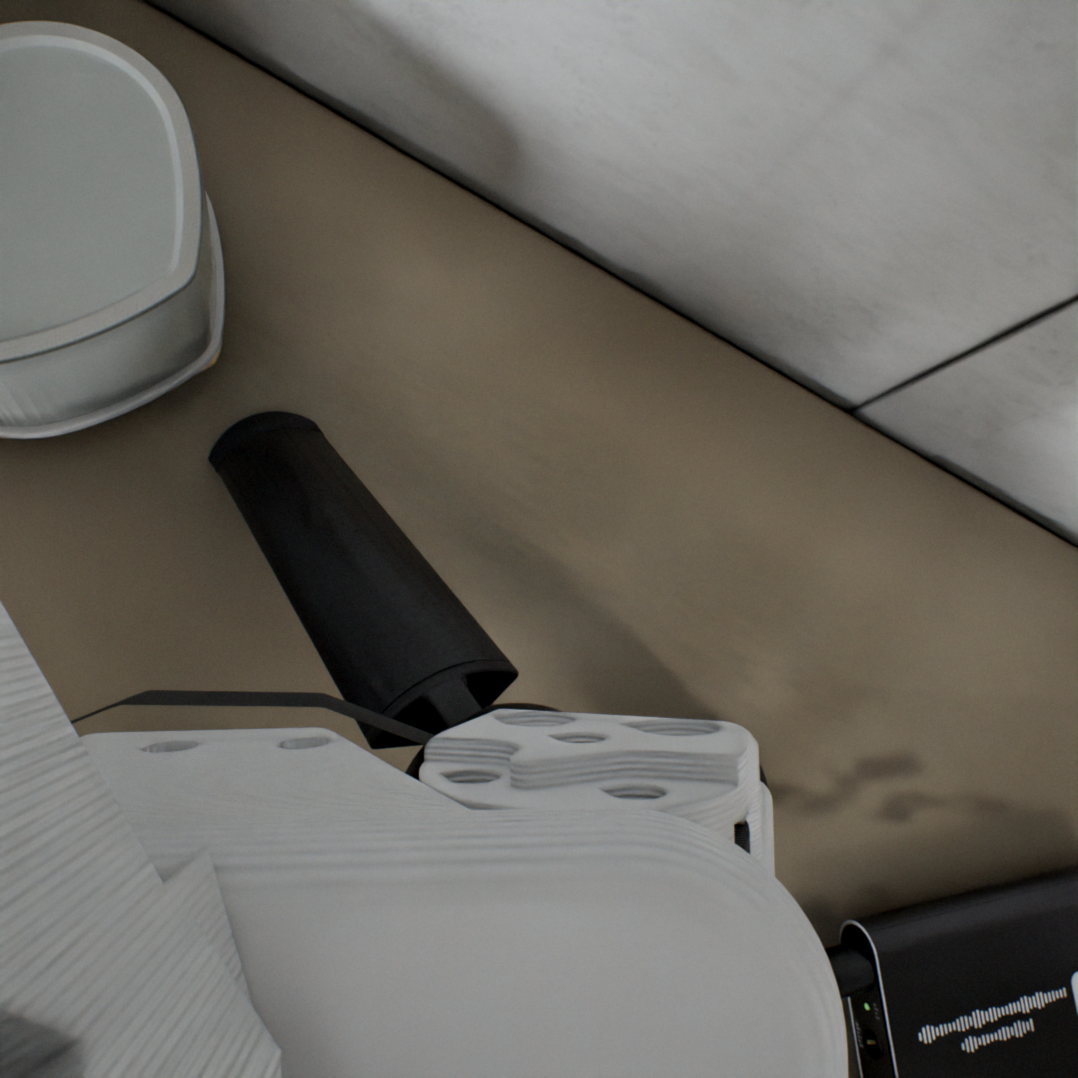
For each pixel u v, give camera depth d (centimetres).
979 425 24.0
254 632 19.2
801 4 15.4
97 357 15.9
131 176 16.0
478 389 22.0
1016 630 25.7
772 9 15.7
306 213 21.5
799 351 24.5
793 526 24.1
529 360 22.6
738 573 23.2
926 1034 20.5
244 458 18.3
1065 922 22.3
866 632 24.1
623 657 21.7
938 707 24.3
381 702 12.3
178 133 16.4
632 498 22.7
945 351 22.1
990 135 16.3
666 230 22.2
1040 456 24.5
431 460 21.2
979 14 14.4
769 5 15.7
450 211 22.8
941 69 15.5
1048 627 26.1
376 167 22.4
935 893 23.1
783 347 24.7
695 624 22.5
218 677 18.7
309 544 15.4
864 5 15.0
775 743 22.5
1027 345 20.5
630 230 22.7
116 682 18.1
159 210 16.1
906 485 25.6
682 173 20.2
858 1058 21.4
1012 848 24.1
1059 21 14.0
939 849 23.4
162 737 5.4
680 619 22.4
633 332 23.7
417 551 15.5
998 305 20.0
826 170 18.5
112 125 16.1
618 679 21.6
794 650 23.3
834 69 16.3
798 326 23.6
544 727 5.6
